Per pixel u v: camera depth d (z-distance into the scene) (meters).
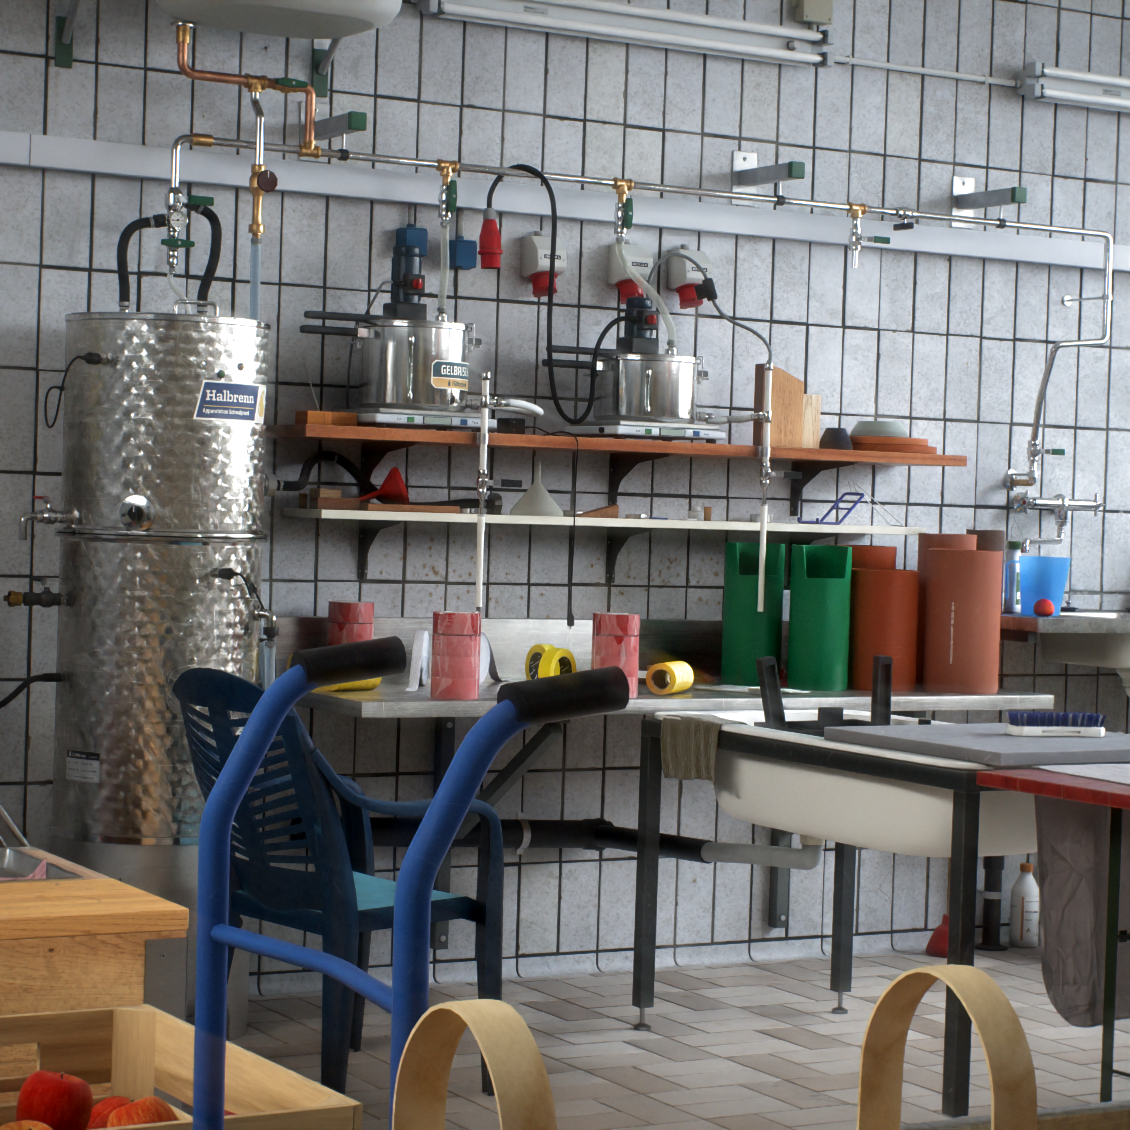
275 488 6.310
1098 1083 5.948
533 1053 1.123
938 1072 6.010
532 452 7.035
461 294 6.910
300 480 6.392
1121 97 7.949
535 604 7.055
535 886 7.086
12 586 6.333
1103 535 8.041
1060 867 5.320
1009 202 7.513
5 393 6.307
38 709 6.376
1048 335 7.903
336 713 6.773
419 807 5.455
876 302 7.582
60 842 6.061
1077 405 7.970
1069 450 7.960
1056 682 7.966
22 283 6.319
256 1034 6.190
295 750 5.348
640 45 7.156
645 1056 6.078
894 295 7.613
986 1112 5.621
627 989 6.914
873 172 7.560
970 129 7.729
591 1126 5.376
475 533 6.956
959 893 5.314
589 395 6.856
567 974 7.105
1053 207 7.896
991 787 5.338
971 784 5.312
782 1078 5.892
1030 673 7.916
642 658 7.210
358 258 6.758
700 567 7.313
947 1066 5.338
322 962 1.946
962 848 5.309
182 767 5.976
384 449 6.691
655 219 7.129
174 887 5.975
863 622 6.985
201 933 2.077
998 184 7.788
